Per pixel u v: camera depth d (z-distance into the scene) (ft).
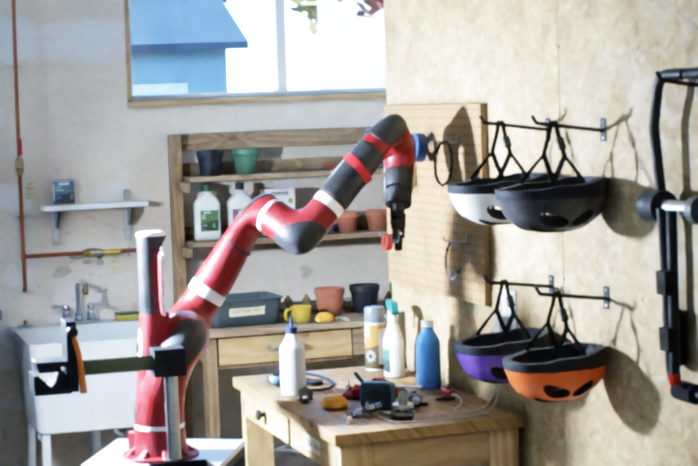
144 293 14.235
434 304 16.167
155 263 14.192
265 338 20.502
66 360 11.302
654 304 11.929
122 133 21.666
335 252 22.672
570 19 12.929
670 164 11.572
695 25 11.091
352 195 14.674
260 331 20.407
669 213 10.988
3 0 21.050
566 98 13.104
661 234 11.240
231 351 20.389
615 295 12.514
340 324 20.704
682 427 11.621
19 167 21.089
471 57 14.894
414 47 16.238
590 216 12.313
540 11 13.444
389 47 16.913
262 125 22.214
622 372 12.473
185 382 14.284
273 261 22.425
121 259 21.810
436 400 15.076
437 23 15.619
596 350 12.407
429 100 15.952
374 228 22.188
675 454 11.737
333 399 14.788
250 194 22.249
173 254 21.771
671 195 11.320
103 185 21.653
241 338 20.412
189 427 21.862
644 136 11.912
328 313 20.789
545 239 13.657
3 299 21.395
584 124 12.831
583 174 12.908
